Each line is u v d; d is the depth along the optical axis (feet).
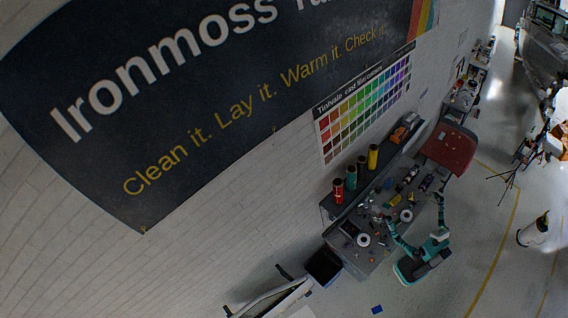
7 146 1.095
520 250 6.994
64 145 1.618
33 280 1.654
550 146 7.448
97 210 2.256
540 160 9.222
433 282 8.063
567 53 6.852
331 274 9.787
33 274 1.648
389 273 9.063
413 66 6.225
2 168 1.092
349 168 5.956
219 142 3.078
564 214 6.459
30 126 1.242
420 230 9.972
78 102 1.563
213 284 5.086
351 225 8.318
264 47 2.713
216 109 2.774
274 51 2.840
